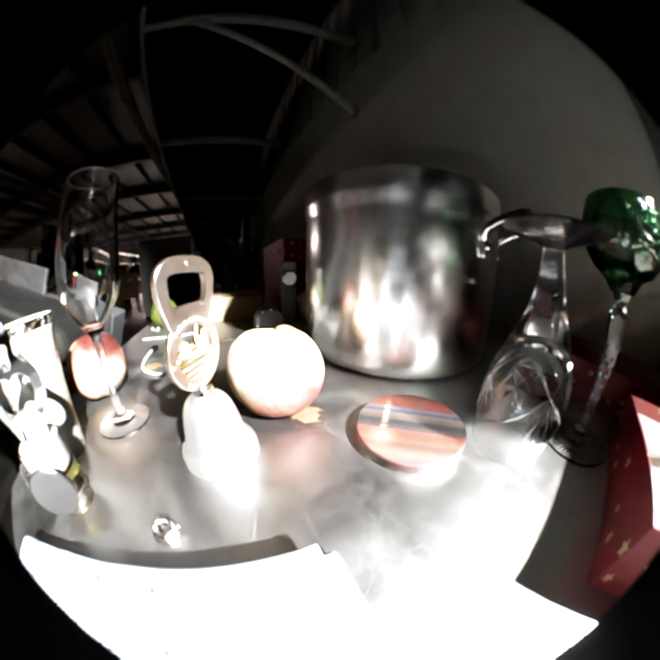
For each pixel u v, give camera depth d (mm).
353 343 248
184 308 101
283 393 153
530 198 343
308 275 296
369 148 806
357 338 244
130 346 325
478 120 365
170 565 51
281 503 103
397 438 145
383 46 466
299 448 149
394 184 179
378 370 243
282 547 77
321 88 692
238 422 129
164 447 128
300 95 1407
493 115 319
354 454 144
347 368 269
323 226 240
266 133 1607
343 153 992
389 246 202
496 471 115
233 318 526
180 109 933
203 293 117
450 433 146
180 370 99
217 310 496
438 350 225
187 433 111
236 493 105
